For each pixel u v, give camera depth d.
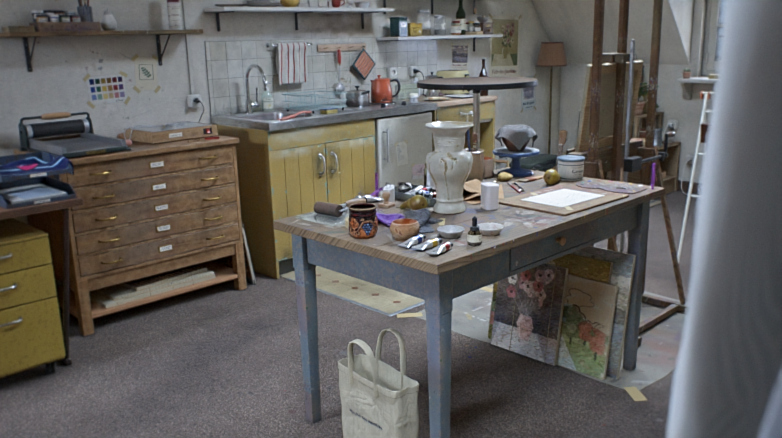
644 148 3.539
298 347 3.303
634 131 5.981
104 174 3.392
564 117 6.967
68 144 3.552
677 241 4.795
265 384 2.958
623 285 2.888
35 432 2.637
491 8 6.057
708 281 0.298
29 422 2.708
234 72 4.470
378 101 4.890
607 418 2.635
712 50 5.926
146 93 4.111
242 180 4.300
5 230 3.004
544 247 2.407
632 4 5.827
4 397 2.904
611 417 2.641
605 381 2.910
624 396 2.789
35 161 3.032
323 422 2.656
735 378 0.303
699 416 0.312
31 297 2.936
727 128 0.283
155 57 4.111
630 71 3.264
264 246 4.268
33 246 2.910
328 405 2.777
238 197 3.962
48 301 2.986
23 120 3.554
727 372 0.303
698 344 0.305
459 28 5.524
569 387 2.871
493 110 5.375
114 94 3.984
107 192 3.451
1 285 2.850
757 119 0.274
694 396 0.312
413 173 4.879
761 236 0.283
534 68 6.605
